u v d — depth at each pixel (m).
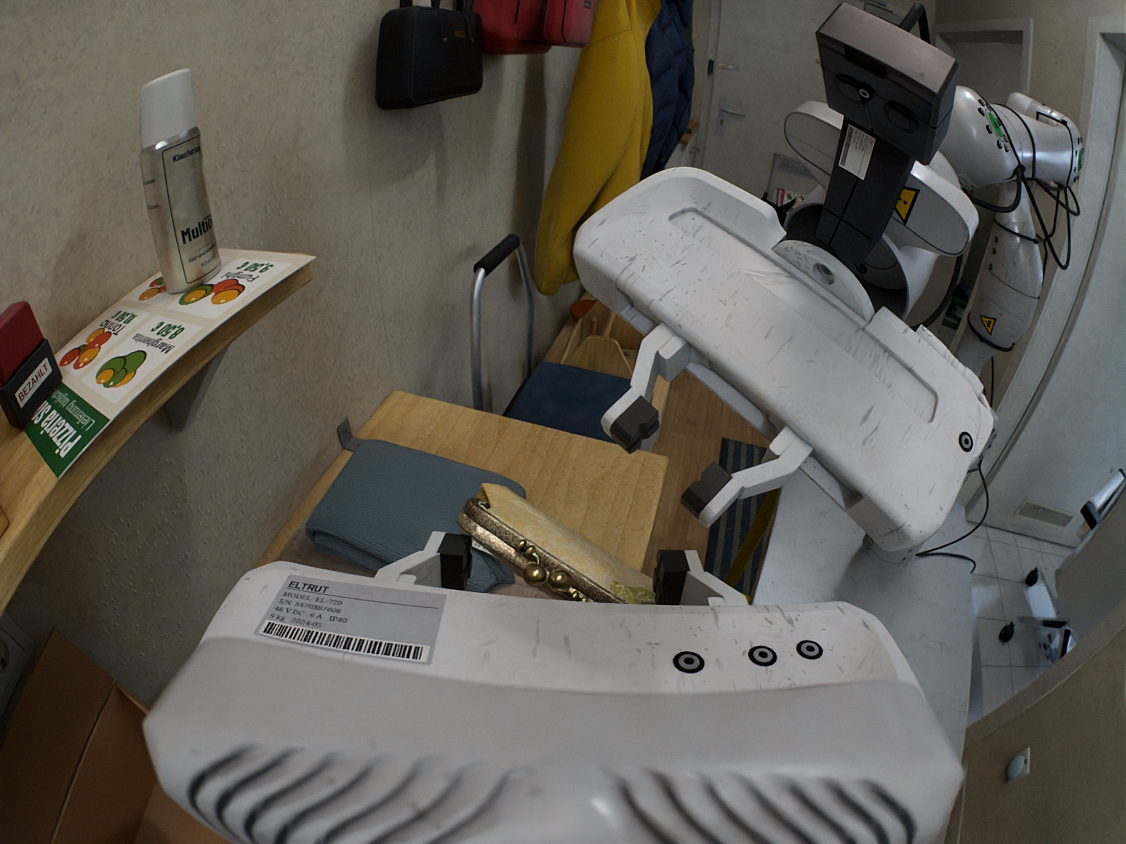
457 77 0.502
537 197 1.123
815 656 0.120
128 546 0.313
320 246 0.500
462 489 0.559
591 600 0.178
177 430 0.356
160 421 0.341
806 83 2.113
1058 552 1.459
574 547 0.199
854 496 0.190
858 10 0.093
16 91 0.093
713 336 0.196
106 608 0.282
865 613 0.135
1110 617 0.514
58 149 0.156
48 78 0.113
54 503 0.140
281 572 0.140
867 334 0.186
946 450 0.160
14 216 0.140
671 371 0.217
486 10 0.523
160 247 0.235
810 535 0.778
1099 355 0.982
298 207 0.444
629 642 0.129
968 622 0.625
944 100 0.089
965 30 1.188
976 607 1.323
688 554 0.188
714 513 0.182
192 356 0.223
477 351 0.793
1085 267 0.871
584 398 1.023
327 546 0.486
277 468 0.520
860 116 0.126
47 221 0.173
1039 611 1.253
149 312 0.243
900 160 0.129
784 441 0.184
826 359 0.184
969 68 2.045
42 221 0.168
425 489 0.548
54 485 0.140
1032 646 1.145
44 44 0.093
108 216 0.230
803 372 0.184
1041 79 0.762
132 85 0.193
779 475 0.180
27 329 0.152
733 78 2.246
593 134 0.848
